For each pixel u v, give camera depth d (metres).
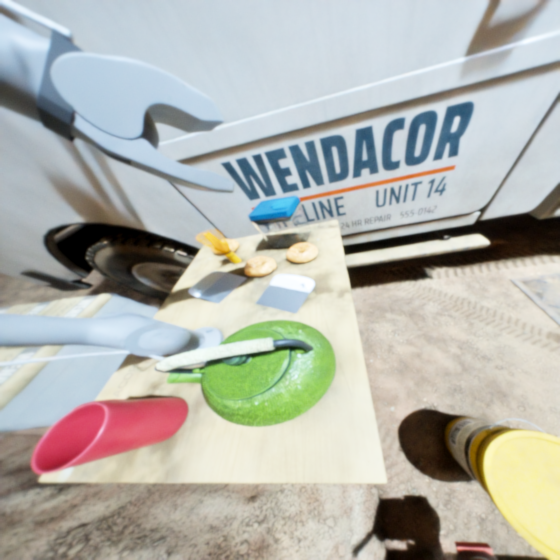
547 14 0.370
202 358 0.136
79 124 0.133
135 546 0.445
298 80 0.429
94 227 1.250
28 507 0.585
